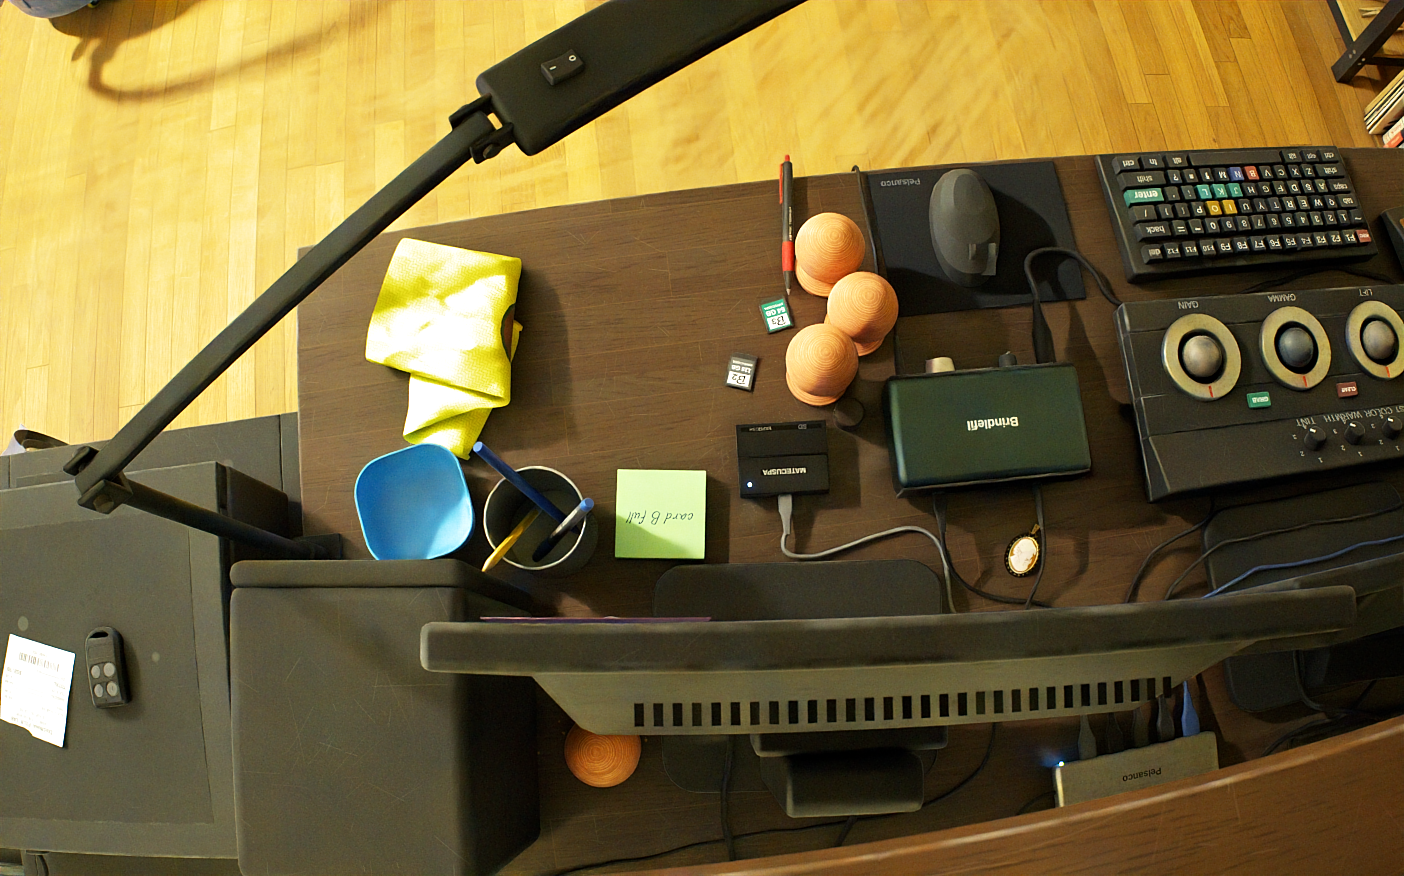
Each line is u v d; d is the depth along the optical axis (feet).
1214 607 1.101
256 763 2.142
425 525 3.128
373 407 3.226
